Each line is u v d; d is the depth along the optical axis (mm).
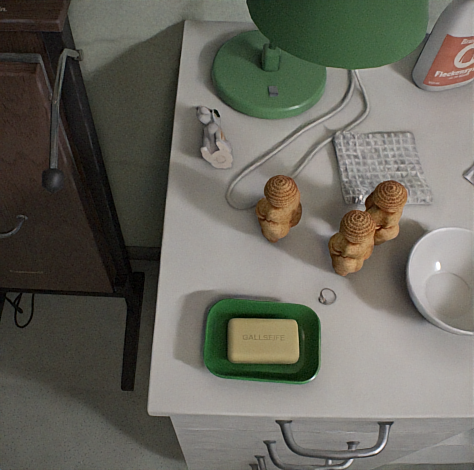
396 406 577
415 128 769
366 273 654
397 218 601
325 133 757
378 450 650
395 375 594
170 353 596
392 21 346
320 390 583
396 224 616
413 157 737
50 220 977
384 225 606
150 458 1331
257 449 905
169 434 1362
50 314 1504
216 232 673
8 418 1360
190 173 714
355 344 610
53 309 1512
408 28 358
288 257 660
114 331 1489
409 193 698
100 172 923
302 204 698
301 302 632
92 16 860
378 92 800
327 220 688
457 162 742
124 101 1034
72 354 1452
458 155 749
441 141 759
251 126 757
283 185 580
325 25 346
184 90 785
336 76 812
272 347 573
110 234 1103
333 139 750
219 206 691
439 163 740
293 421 673
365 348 608
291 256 661
